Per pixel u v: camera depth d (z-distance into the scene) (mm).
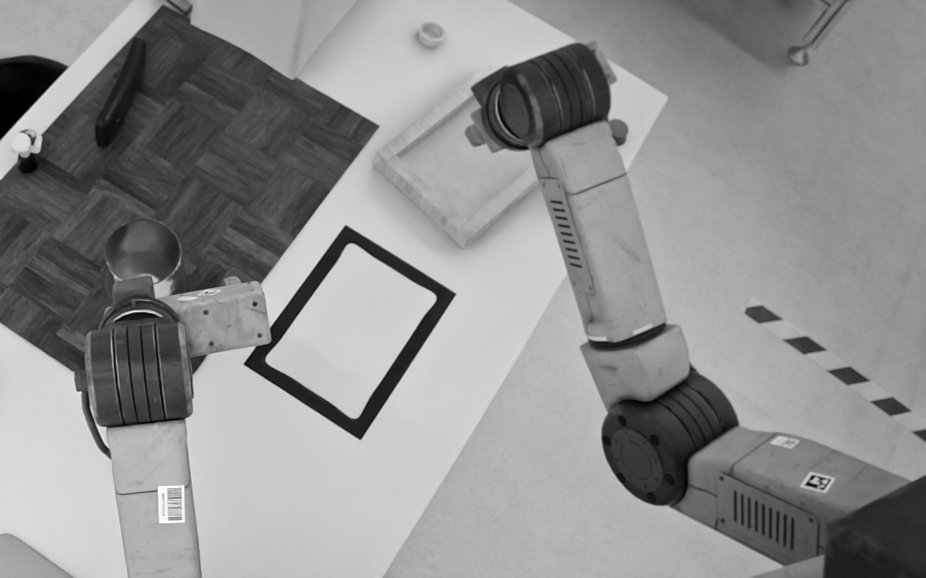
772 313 2084
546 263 1067
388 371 1020
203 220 1061
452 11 1168
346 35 1148
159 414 699
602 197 766
